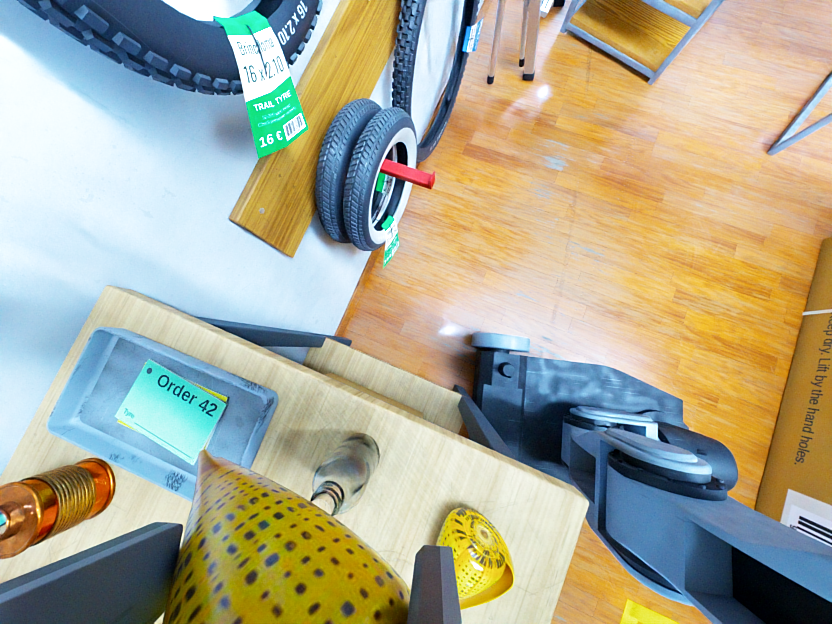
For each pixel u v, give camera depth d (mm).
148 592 67
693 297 1080
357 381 844
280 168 486
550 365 920
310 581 60
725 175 1138
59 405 275
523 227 1166
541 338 1098
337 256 861
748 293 1069
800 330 1033
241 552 66
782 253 1081
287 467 274
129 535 67
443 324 1132
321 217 597
